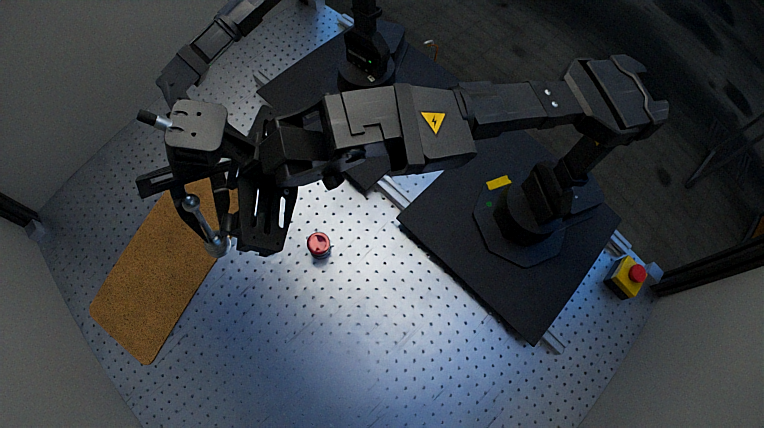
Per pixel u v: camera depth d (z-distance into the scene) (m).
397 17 2.131
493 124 0.303
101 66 0.696
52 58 0.582
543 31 2.147
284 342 0.715
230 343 0.710
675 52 2.196
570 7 2.257
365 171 0.796
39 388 0.453
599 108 0.328
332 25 0.988
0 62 0.487
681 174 1.834
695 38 2.290
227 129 0.288
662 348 0.602
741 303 0.462
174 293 0.735
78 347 0.647
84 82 0.687
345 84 0.791
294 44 0.962
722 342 0.451
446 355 0.713
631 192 1.781
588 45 2.132
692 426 0.390
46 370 0.501
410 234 0.792
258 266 0.763
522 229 0.682
